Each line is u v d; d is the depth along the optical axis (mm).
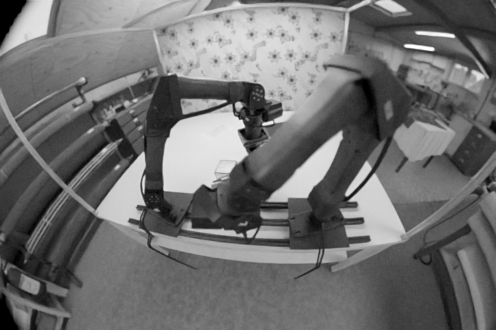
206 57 876
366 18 3075
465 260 402
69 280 631
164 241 884
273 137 194
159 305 715
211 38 779
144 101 1756
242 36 772
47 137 542
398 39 3459
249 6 617
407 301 589
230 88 322
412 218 1067
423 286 618
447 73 2236
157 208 420
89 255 882
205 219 225
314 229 405
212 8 1933
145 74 2019
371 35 3736
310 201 354
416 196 1244
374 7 2176
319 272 894
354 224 430
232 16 675
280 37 763
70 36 212
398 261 825
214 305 760
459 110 2009
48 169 265
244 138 512
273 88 1030
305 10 618
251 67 926
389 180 1463
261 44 806
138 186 612
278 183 199
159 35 726
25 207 343
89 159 2194
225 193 254
